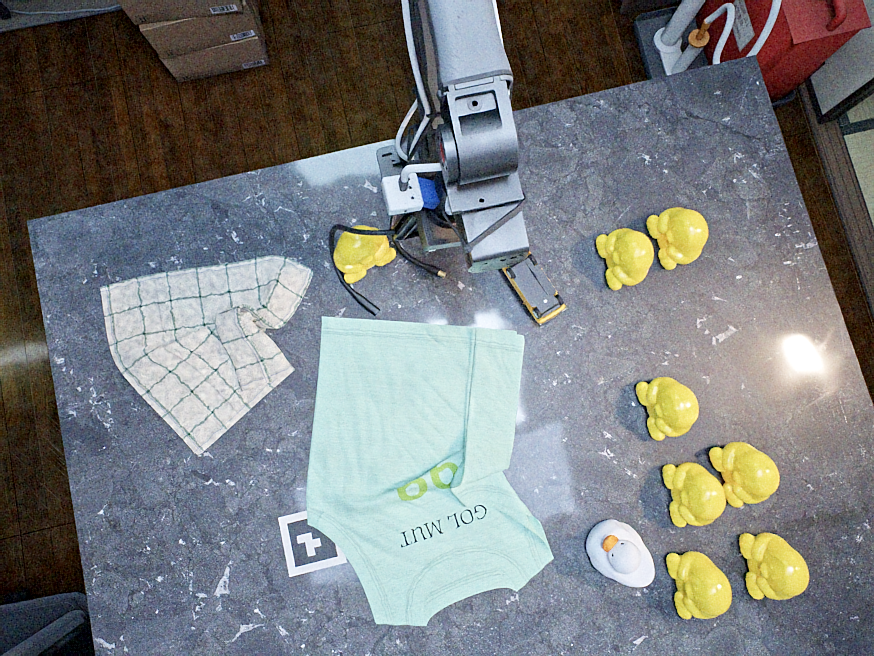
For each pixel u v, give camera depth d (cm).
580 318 83.7
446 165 48.9
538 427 81.7
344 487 80.0
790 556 73.6
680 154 86.9
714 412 82.1
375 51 169.4
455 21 46.7
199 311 83.2
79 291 83.9
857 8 135.8
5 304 159.5
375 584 78.7
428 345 82.9
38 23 169.3
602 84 168.4
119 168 164.5
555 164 86.6
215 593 78.7
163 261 84.5
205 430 81.0
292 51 169.3
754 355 83.1
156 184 164.0
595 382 82.5
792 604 78.9
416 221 64.9
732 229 85.5
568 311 83.8
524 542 79.5
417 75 63.3
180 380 81.9
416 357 82.6
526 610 78.6
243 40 156.7
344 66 168.8
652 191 86.1
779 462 81.2
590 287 84.3
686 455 81.3
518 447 81.3
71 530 152.1
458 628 78.3
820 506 80.5
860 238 162.7
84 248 84.7
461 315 83.7
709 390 82.5
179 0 138.1
